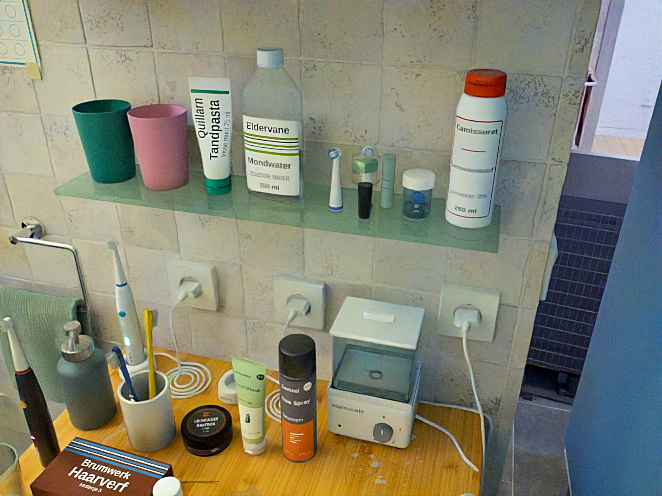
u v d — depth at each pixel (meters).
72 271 1.012
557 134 0.684
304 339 0.749
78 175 0.911
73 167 0.907
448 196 0.681
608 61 3.015
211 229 0.888
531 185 0.720
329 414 0.831
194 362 1.000
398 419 0.796
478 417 0.889
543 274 0.771
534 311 0.800
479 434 0.859
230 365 0.994
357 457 0.819
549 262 0.770
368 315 0.784
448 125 0.715
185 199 0.875
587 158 2.079
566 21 0.628
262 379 0.760
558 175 0.706
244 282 0.918
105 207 0.926
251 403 0.778
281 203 0.832
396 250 0.816
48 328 1.010
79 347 0.815
